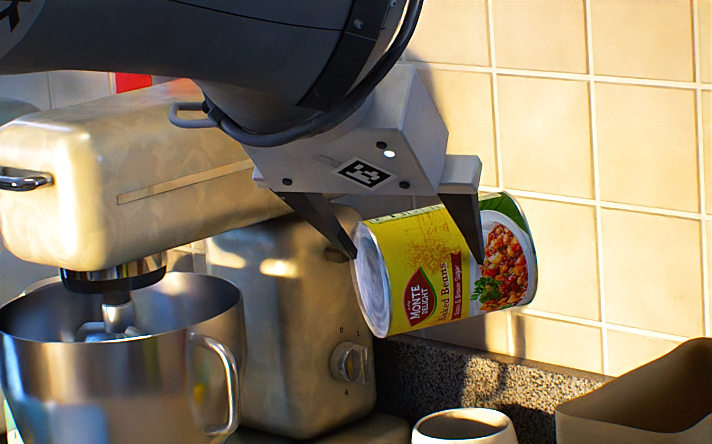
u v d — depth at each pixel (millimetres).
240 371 1592
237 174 1598
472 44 1653
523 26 1611
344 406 1724
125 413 1526
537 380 1656
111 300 1596
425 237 1278
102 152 1502
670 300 1567
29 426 1565
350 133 1116
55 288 1684
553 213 1631
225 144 1585
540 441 1668
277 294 1677
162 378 1526
